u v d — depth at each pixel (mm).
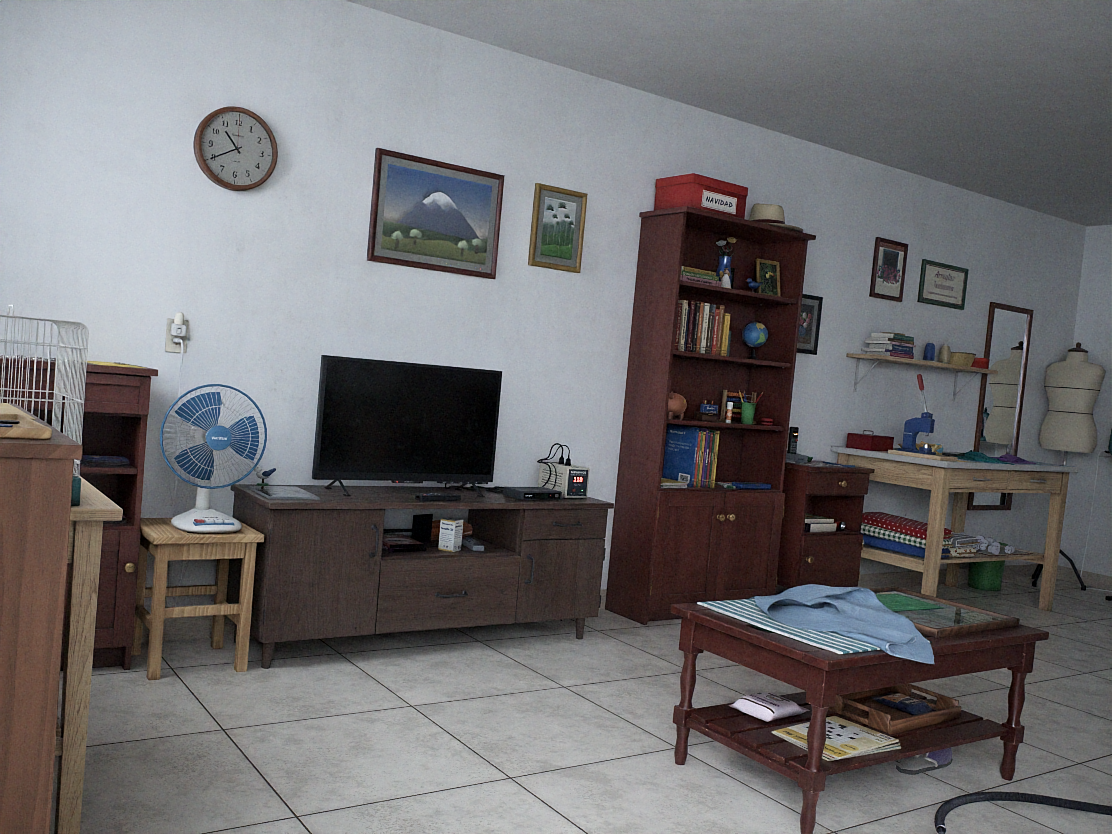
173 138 3333
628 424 4461
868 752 2538
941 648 2545
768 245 4840
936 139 4766
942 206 5670
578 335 4335
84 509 1938
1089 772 2980
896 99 4202
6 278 3097
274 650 3468
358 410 3533
